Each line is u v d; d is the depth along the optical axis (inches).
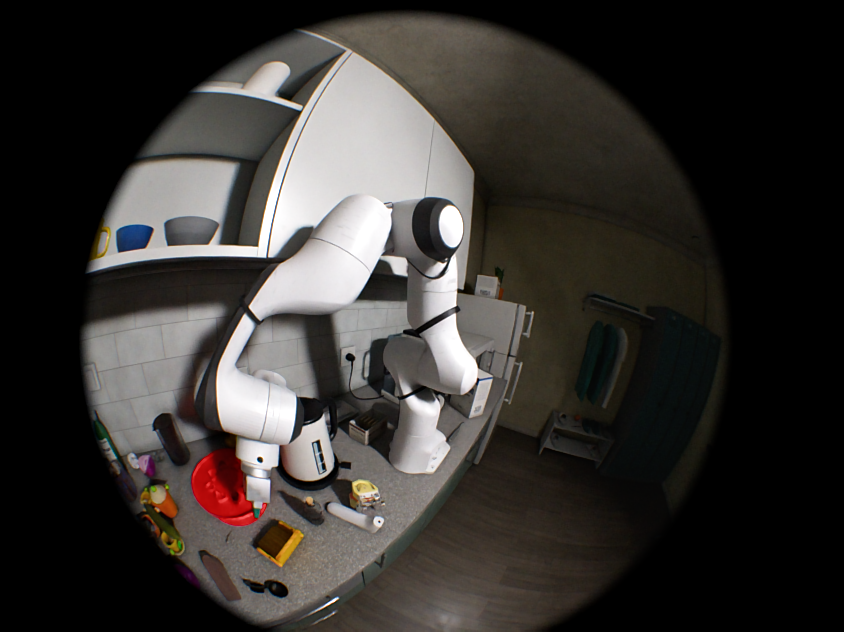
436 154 22.47
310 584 5.92
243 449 9.59
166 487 5.27
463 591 18.33
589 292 57.96
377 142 14.60
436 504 31.82
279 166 9.15
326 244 8.98
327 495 16.07
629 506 22.40
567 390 69.60
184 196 8.47
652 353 36.12
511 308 52.01
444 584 21.00
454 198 29.40
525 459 64.79
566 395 69.89
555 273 68.42
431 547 32.21
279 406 9.61
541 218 67.08
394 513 15.38
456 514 42.93
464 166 29.96
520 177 53.18
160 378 11.00
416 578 23.01
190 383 14.81
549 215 64.55
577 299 64.19
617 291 52.01
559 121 19.05
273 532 9.50
